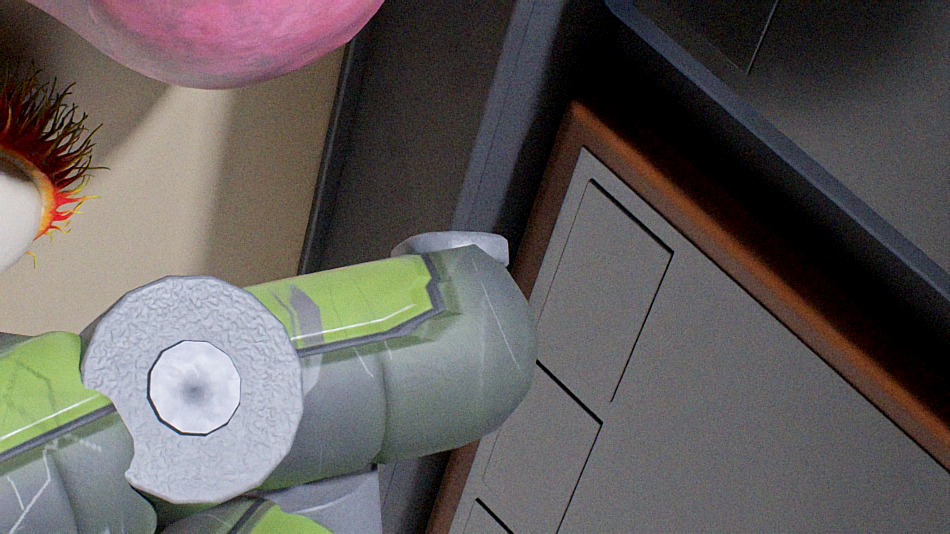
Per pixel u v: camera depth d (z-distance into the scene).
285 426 0.175
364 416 0.179
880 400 0.428
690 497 0.488
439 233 0.187
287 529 0.189
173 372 0.173
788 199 0.439
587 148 0.458
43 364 0.172
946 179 0.388
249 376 0.175
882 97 0.390
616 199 0.458
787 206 0.440
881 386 0.427
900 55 0.383
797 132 0.410
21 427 0.170
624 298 0.471
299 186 0.556
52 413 0.170
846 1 0.386
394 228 0.510
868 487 0.442
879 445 0.434
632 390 0.485
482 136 0.449
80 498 0.170
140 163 0.535
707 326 0.456
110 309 0.174
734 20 0.407
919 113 0.386
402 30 0.489
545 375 0.506
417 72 0.482
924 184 0.393
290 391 0.176
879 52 0.386
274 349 0.176
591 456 0.509
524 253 0.492
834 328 0.430
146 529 0.175
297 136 0.541
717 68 0.418
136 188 0.542
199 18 0.390
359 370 0.178
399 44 0.492
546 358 0.504
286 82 0.524
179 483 0.172
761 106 0.414
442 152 0.471
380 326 0.180
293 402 0.176
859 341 0.429
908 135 0.390
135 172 0.537
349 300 0.180
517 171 0.482
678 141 0.455
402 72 0.492
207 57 0.398
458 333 0.181
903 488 0.435
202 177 0.545
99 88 0.511
